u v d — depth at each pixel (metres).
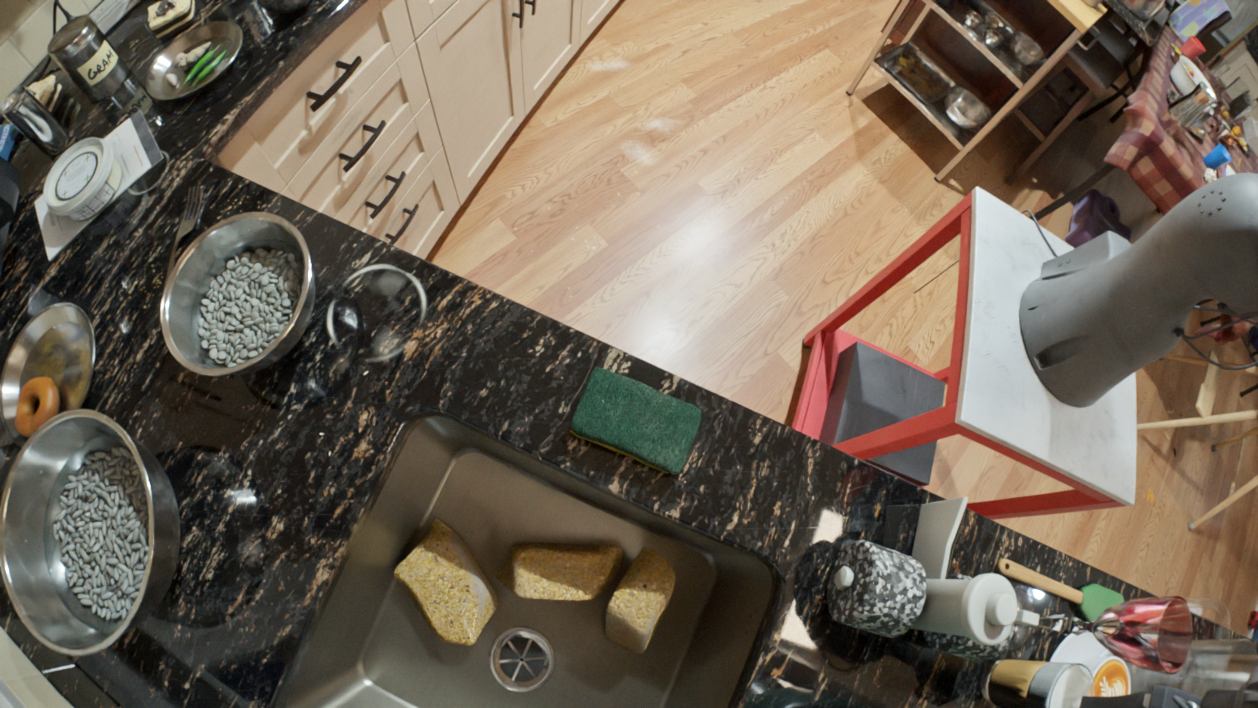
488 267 1.516
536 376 0.496
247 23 0.607
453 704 0.565
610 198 1.647
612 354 0.513
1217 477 1.687
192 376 0.445
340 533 0.424
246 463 0.429
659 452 0.461
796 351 1.560
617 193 1.657
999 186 1.968
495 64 1.241
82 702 0.315
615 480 0.475
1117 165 1.324
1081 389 0.663
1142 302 0.525
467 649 0.591
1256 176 0.362
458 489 0.654
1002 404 0.679
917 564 0.419
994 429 0.664
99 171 0.450
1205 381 1.461
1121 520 1.535
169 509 0.348
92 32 0.460
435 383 0.481
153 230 0.486
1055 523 1.494
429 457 0.578
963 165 1.967
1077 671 0.359
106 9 0.557
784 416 1.488
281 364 0.464
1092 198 1.882
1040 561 0.500
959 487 1.490
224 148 0.586
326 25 0.628
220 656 0.367
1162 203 1.285
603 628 0.622
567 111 1.747
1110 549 1.490
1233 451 1.758
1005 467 1.535
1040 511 0.855
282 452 0.438
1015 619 0.339
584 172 1.668
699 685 0.535
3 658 0.282
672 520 0.473
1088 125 2.328
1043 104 2.286
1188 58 1.468
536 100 1.595
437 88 1.039
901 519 0.497
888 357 1.314
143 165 0.508
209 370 0.381
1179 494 1.618
